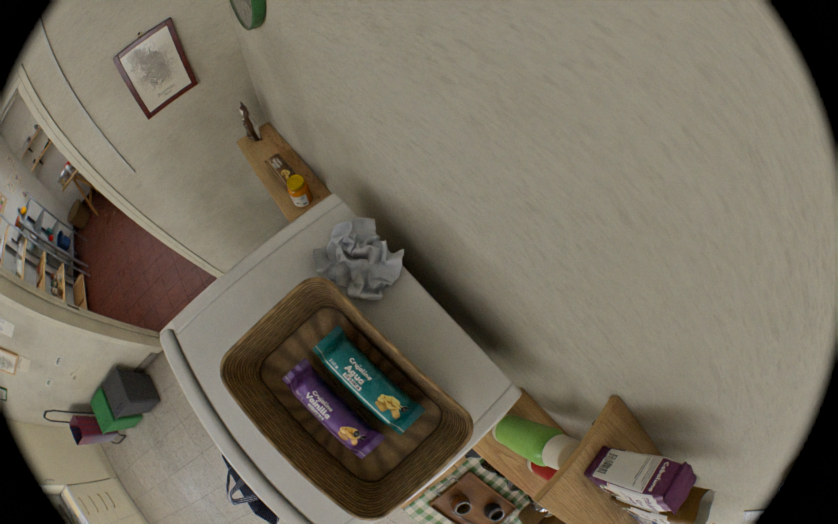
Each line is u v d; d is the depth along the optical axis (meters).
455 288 0.595
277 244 0.515
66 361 0.588
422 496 0.828
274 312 0.365
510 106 0.215
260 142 0.992
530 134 0.219
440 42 0.216
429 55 0.238
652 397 0.251
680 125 0.104
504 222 0.330
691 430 0.188
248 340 0.350
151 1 0.275
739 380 0.107
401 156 0.420
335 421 0.350
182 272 1.803
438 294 0.712
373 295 0.469
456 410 0.354
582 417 0.472
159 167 0.787
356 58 0.326
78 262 1.428
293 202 0.869
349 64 0.348
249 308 0.459
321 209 0.554
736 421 0.104
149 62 0.445
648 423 0.278
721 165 0.088
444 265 0.563
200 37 0.543
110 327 0.995
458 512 0.746
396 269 0.508
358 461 0.370
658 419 0.253
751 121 0.050
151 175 0.774
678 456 0.224
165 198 0.911
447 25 0.195
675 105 0.099
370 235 0.529
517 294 0.408
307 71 0.461
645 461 0.183
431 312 0.494
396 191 0.517
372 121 0.414
